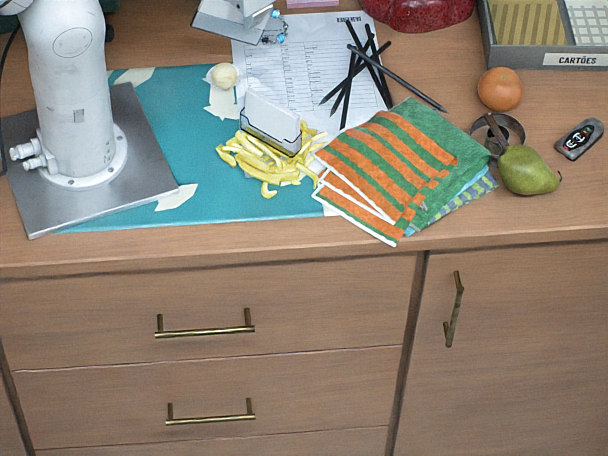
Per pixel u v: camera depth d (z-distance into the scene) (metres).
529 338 2.030
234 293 1.851
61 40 1.564
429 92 1.917
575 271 1.893
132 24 1.981
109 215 1.777
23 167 1.806
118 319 1.875
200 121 1.874
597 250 1.856
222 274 1.811
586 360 2.105
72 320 1.866
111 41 1.944
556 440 2.324
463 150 1.807
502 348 2.045
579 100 1.918
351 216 1.782
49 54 1.582
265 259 1.772
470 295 1.915
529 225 1.786
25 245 1.745
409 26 1.963
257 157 1.826
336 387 2.089
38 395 2.023
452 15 1.974
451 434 2.260
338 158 1.815
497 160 1.828
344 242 1.763
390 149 1.803
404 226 1.760
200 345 1.951
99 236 1.757
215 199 1.796
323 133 1.851
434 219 1.780
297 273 1.827
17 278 1.772
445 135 1.827
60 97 1.656
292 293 1.865
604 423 2.293
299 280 1.841
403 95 1.912
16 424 2.092
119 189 1.788
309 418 2.162
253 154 1.827
